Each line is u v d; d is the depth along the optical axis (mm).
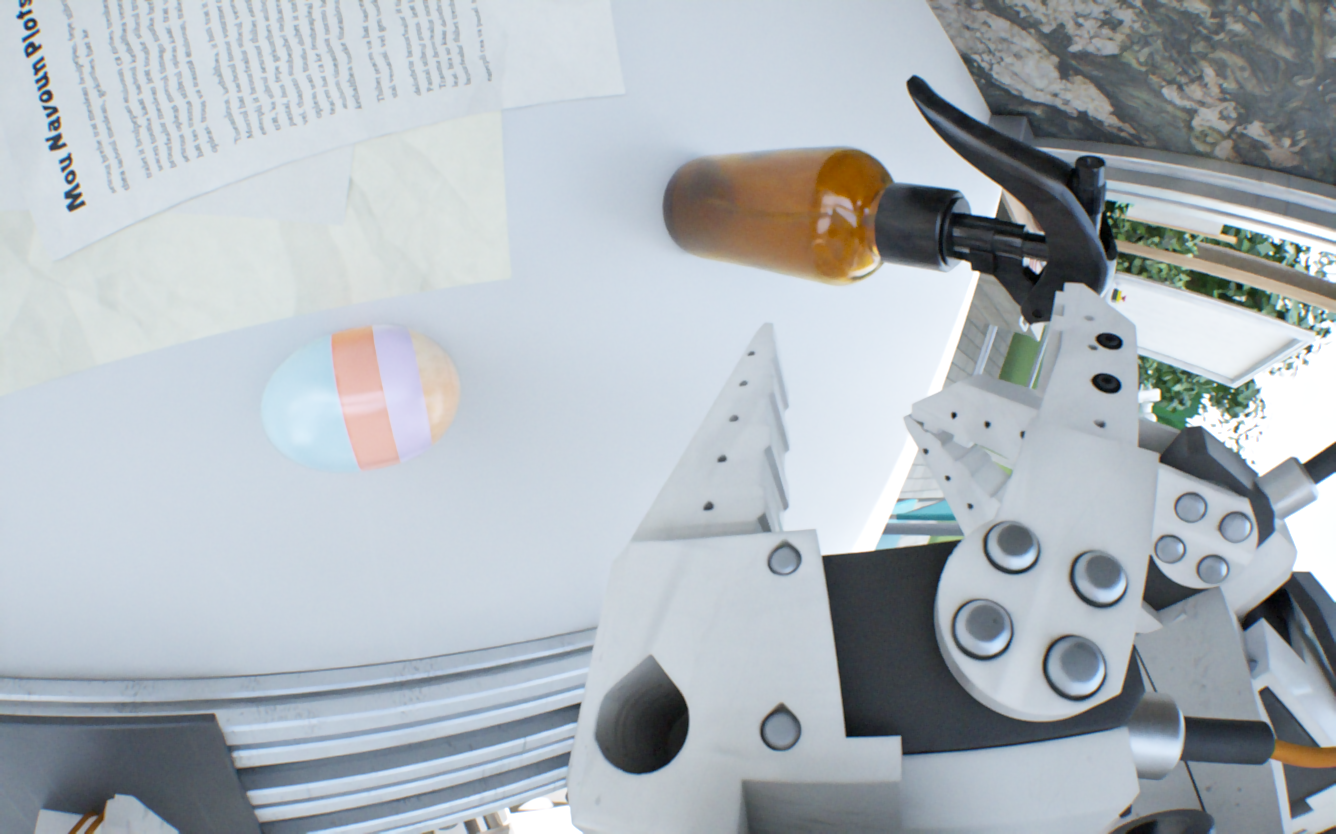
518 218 165
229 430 129
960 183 345
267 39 93
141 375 105
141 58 73
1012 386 112
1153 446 89
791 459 328
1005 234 104
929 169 309
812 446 339
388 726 179
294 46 99
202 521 130
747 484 75
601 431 224
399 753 195
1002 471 120
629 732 57
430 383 130
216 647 144
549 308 186
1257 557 53
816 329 291
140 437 110
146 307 100
